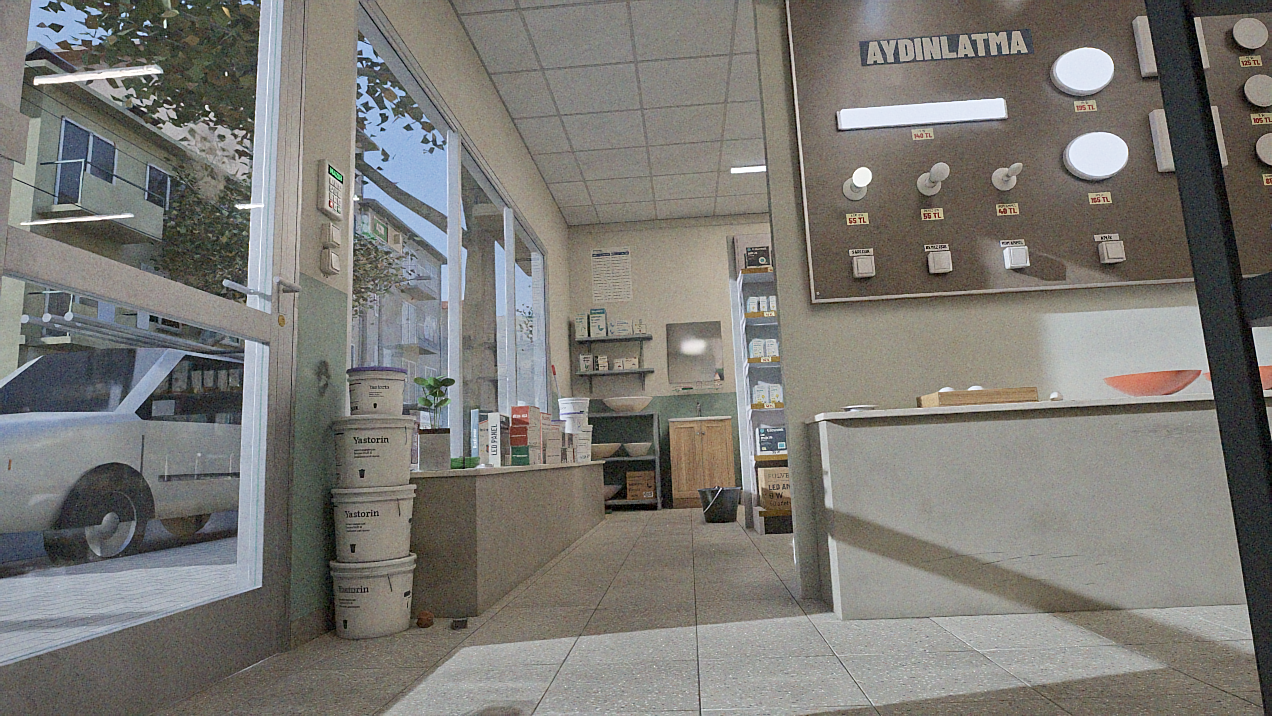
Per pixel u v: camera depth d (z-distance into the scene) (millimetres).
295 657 1843
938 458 2021
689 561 3211
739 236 4743
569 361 6936
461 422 3515
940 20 2504
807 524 2321
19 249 1184
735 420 6871
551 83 4521
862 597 1978
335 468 2223
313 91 2211
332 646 1943
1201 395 1978
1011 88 2448
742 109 4983
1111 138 2338
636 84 4582
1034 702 1283
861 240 2403
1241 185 2343
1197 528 1944
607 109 4894
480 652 1816
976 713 1246
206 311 1655
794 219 2479
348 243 2396
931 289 2362
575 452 4339
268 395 1887
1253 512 483
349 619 2018
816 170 2451
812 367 2397
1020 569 1961
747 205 6935
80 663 1256
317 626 2055
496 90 4566
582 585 2724
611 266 7188
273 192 1974
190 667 1533
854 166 2444
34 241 1213
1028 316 2374
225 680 1656
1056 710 1239
